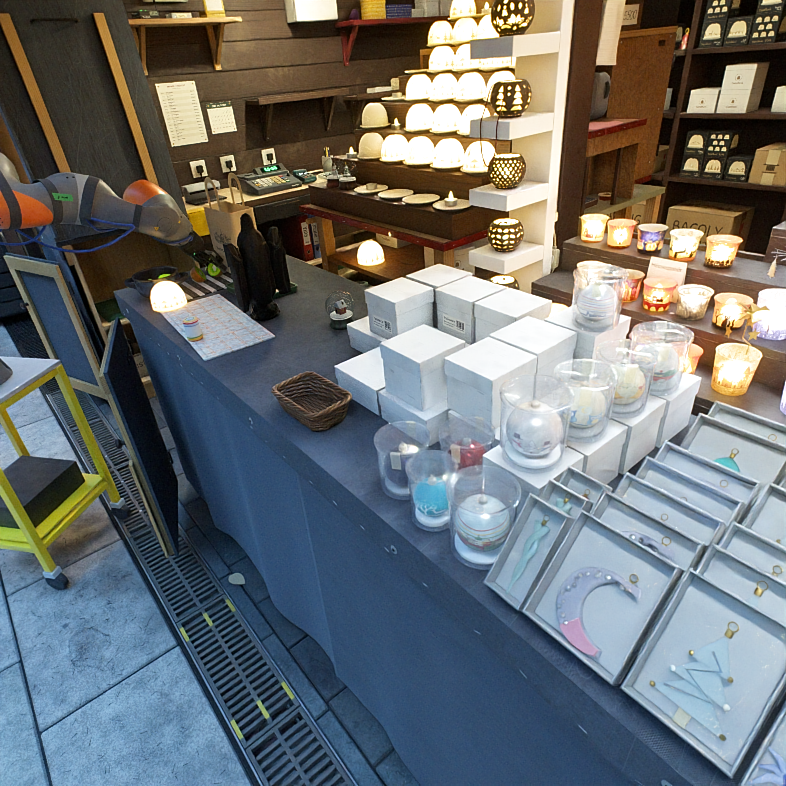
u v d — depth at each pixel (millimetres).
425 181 1766
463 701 925
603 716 609
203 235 2888
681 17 2877
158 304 1663
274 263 1556
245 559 2002
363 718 1496
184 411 1773
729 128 2892
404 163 1809
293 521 1329
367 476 959
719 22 2575
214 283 1865
